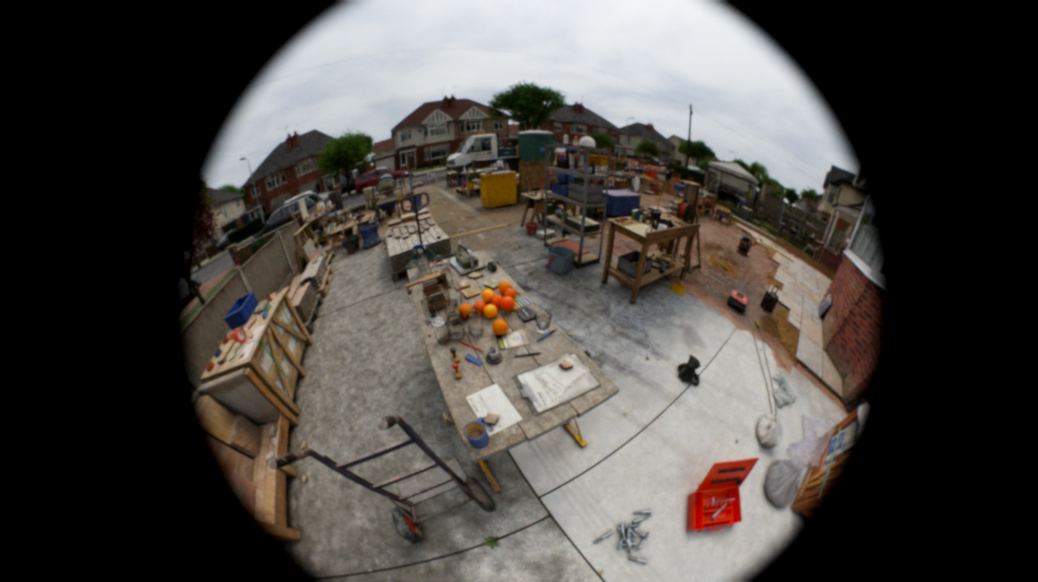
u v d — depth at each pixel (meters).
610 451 1.446
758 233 6.378
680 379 1.900
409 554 0.755
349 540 0.702
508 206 6.146
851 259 1.543
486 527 1.004
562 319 2.611
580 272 3.396
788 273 3.757
